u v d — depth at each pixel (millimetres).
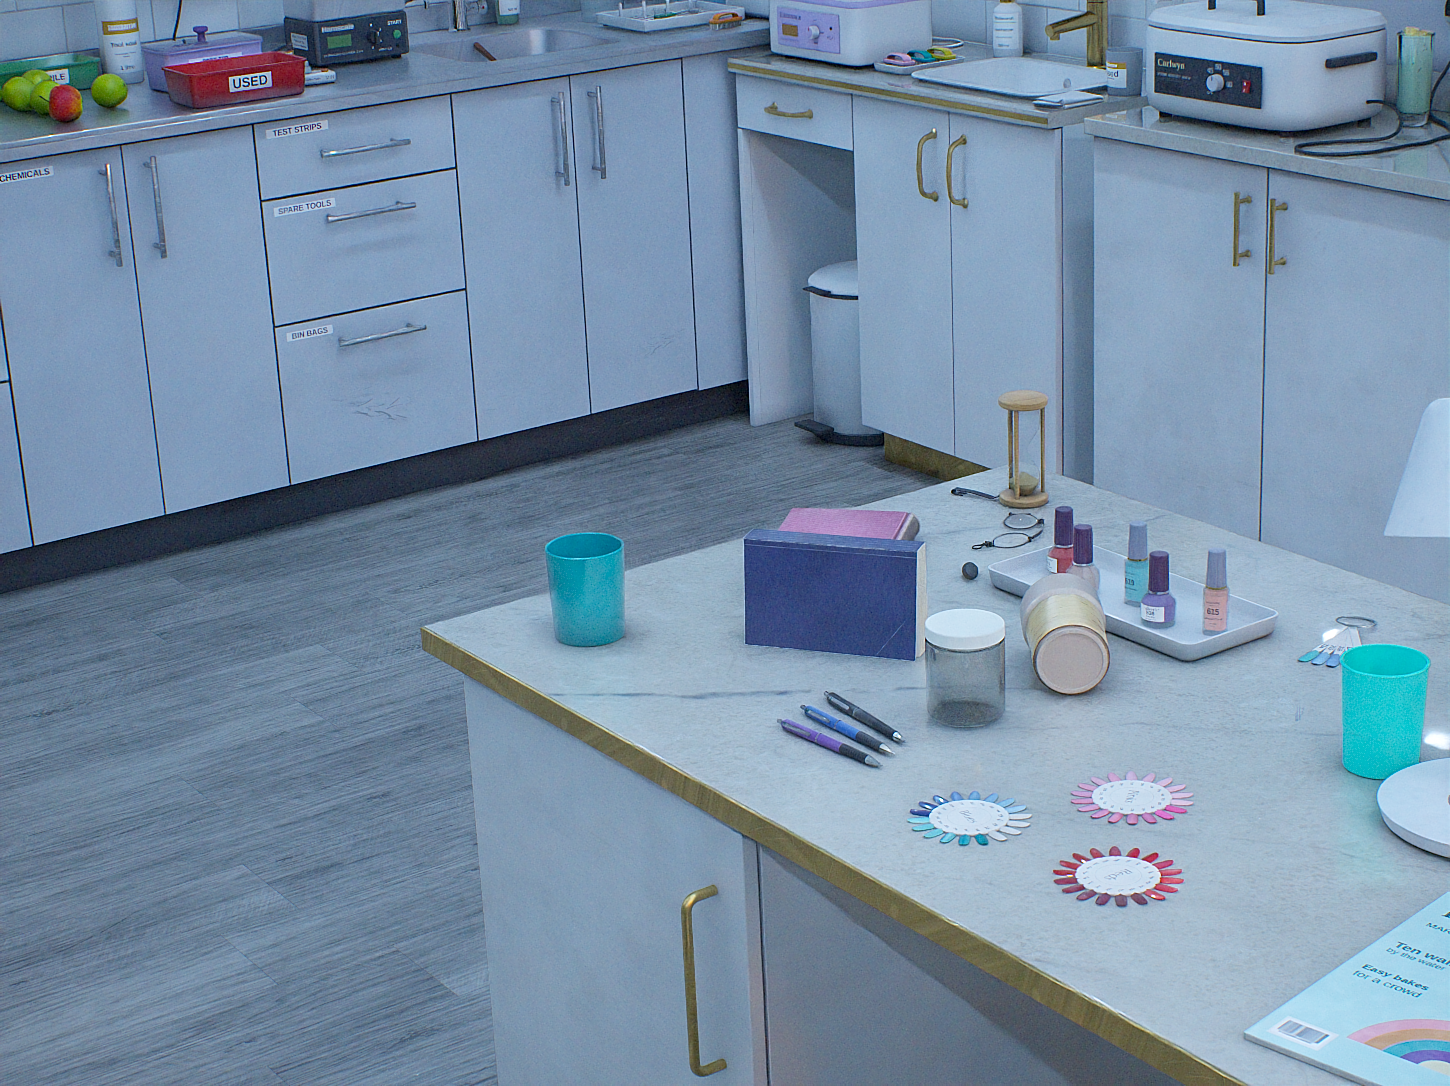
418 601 5002
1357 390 4413
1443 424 2015
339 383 5398
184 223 5109
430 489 5664
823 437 5865
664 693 2479
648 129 5686
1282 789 2216
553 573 2588
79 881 3916
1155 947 1963
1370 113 4591
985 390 5276
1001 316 5181
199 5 5637
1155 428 4850
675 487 5599
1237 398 4654
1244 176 4515
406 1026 3460
